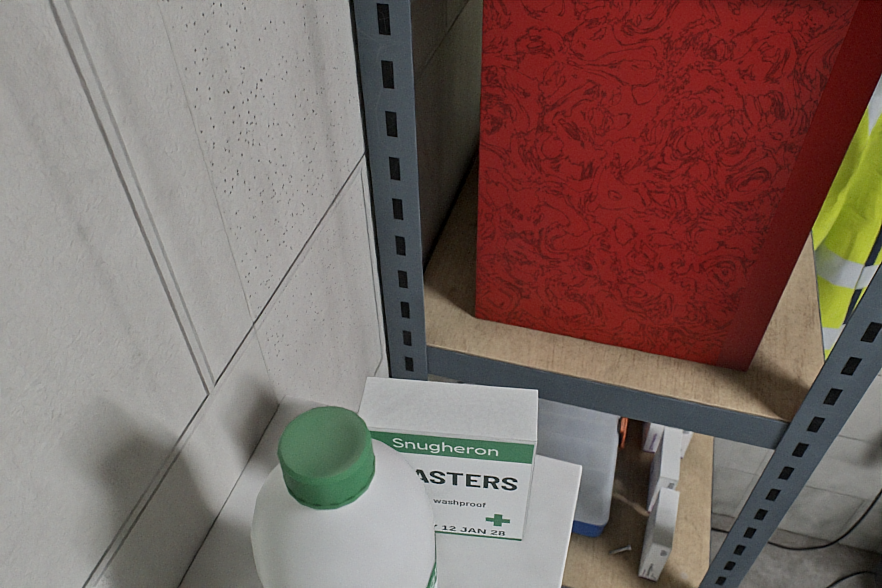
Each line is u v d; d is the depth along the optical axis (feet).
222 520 1.368
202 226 1.136
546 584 1.272
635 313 2.095
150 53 0.939
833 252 3.916
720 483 6.366
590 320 2.166
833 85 1.496
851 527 6.269
